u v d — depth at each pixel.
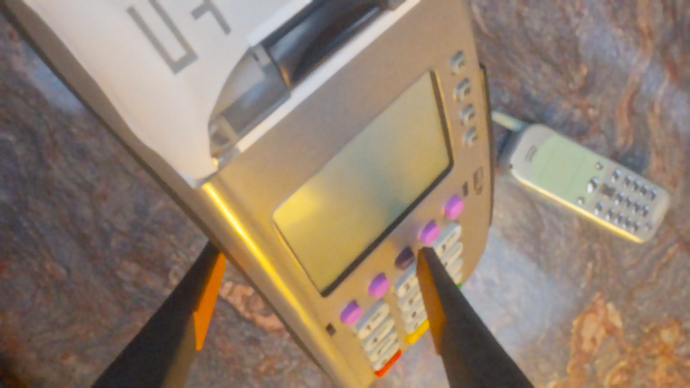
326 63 0.115
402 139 0.147
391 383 0.440
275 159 0.117
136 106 0.098
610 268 0.439
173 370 0.114
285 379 0.435
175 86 0.096
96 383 0.106
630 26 0.417
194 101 0.099
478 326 0.129
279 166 0.119
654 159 0.431
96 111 0.125
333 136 0.125
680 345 0.451
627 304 0.444
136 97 0.096
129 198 0.411
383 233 0.159
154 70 0.094
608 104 0.423
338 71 0.119
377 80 0.127
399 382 0.441
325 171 0.132
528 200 0.429
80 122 0.402
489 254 0.432
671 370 0.454
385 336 0.191
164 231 0.415
